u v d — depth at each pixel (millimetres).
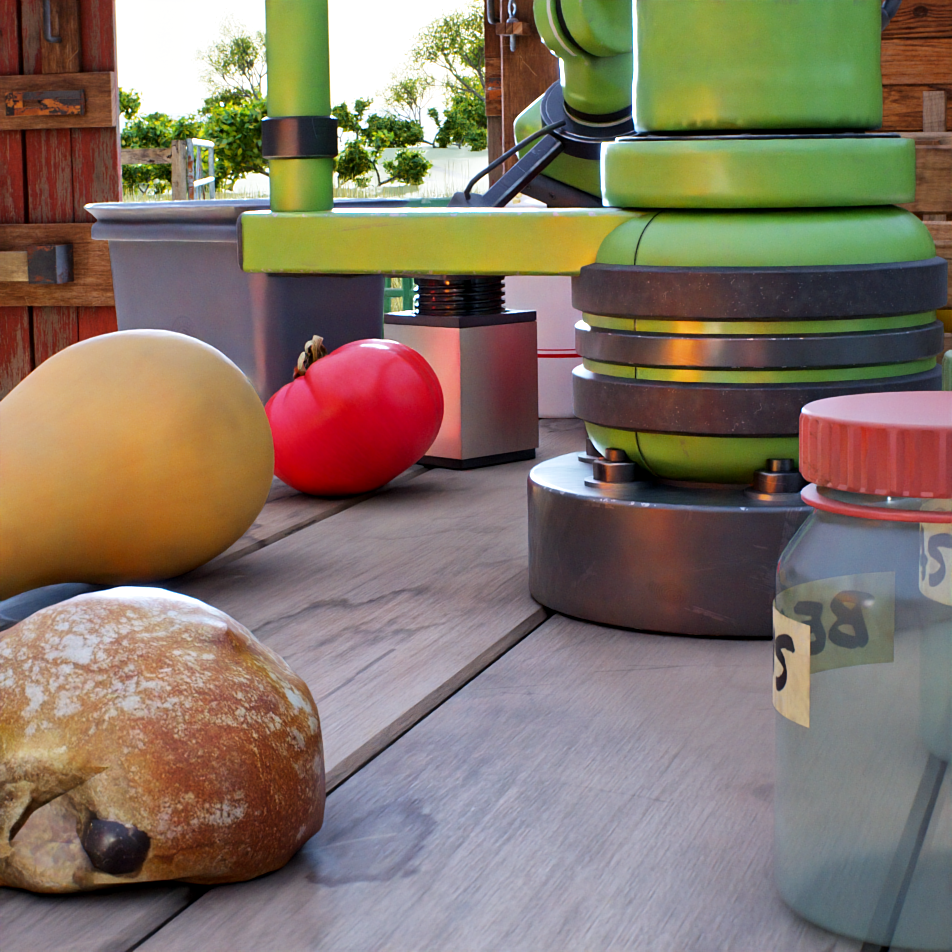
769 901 488
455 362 1154
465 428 1158
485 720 651
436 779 590
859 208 774
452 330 1153
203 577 879
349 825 550
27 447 794
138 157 12934
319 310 1284
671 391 764
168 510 827
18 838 496
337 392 1040
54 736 494
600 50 1120
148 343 851
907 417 451
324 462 1051
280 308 1264
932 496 440
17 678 503
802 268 749
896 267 761
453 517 1013
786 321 753
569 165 1190
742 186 756
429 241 828
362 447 1046
